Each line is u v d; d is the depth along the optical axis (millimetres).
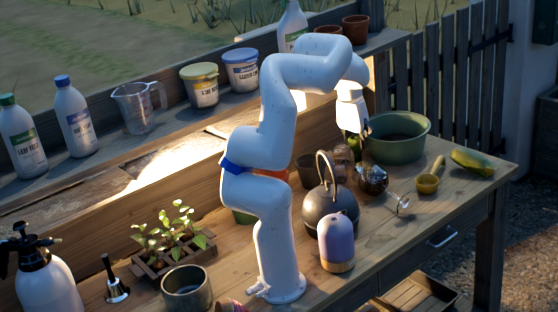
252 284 1489
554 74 3171
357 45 1907
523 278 2608
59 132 1479
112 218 1652
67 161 1423
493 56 2893
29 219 1752
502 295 2531
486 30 2791
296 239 1633
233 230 1712
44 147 1467
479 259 2017
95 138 1438
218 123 2171
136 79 1567
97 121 1534
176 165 1945
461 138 2940
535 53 2975
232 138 1335
